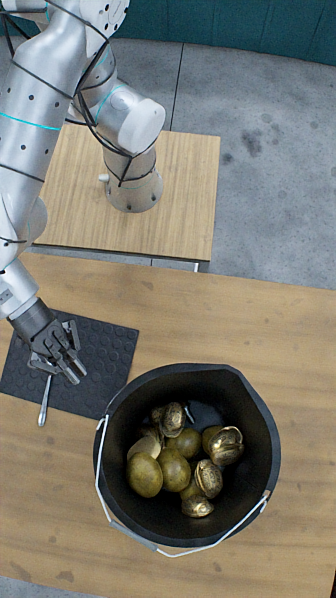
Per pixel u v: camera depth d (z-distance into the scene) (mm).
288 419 1127
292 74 2217
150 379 884
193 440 1039
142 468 925
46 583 1042
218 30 2127
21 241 739
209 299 1186
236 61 2230
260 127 2149
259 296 1188
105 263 1205
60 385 1141
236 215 2059
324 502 1085
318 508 1082
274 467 851
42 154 684
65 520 1077
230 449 979
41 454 1110
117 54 2239
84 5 595
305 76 2216
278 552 1060
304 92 2195
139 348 1162
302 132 2147
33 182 699
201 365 889
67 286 1193
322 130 2151
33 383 1141
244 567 1053
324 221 2056
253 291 1190
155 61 2228
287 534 1069
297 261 2018
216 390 979
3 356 1157
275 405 1134
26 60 613
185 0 1953
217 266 2013
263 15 1976
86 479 1099
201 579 1048
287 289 1192
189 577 1049
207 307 1182
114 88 979
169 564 1056
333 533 1068
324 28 1979
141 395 947
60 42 612
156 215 1368
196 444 1040
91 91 900
